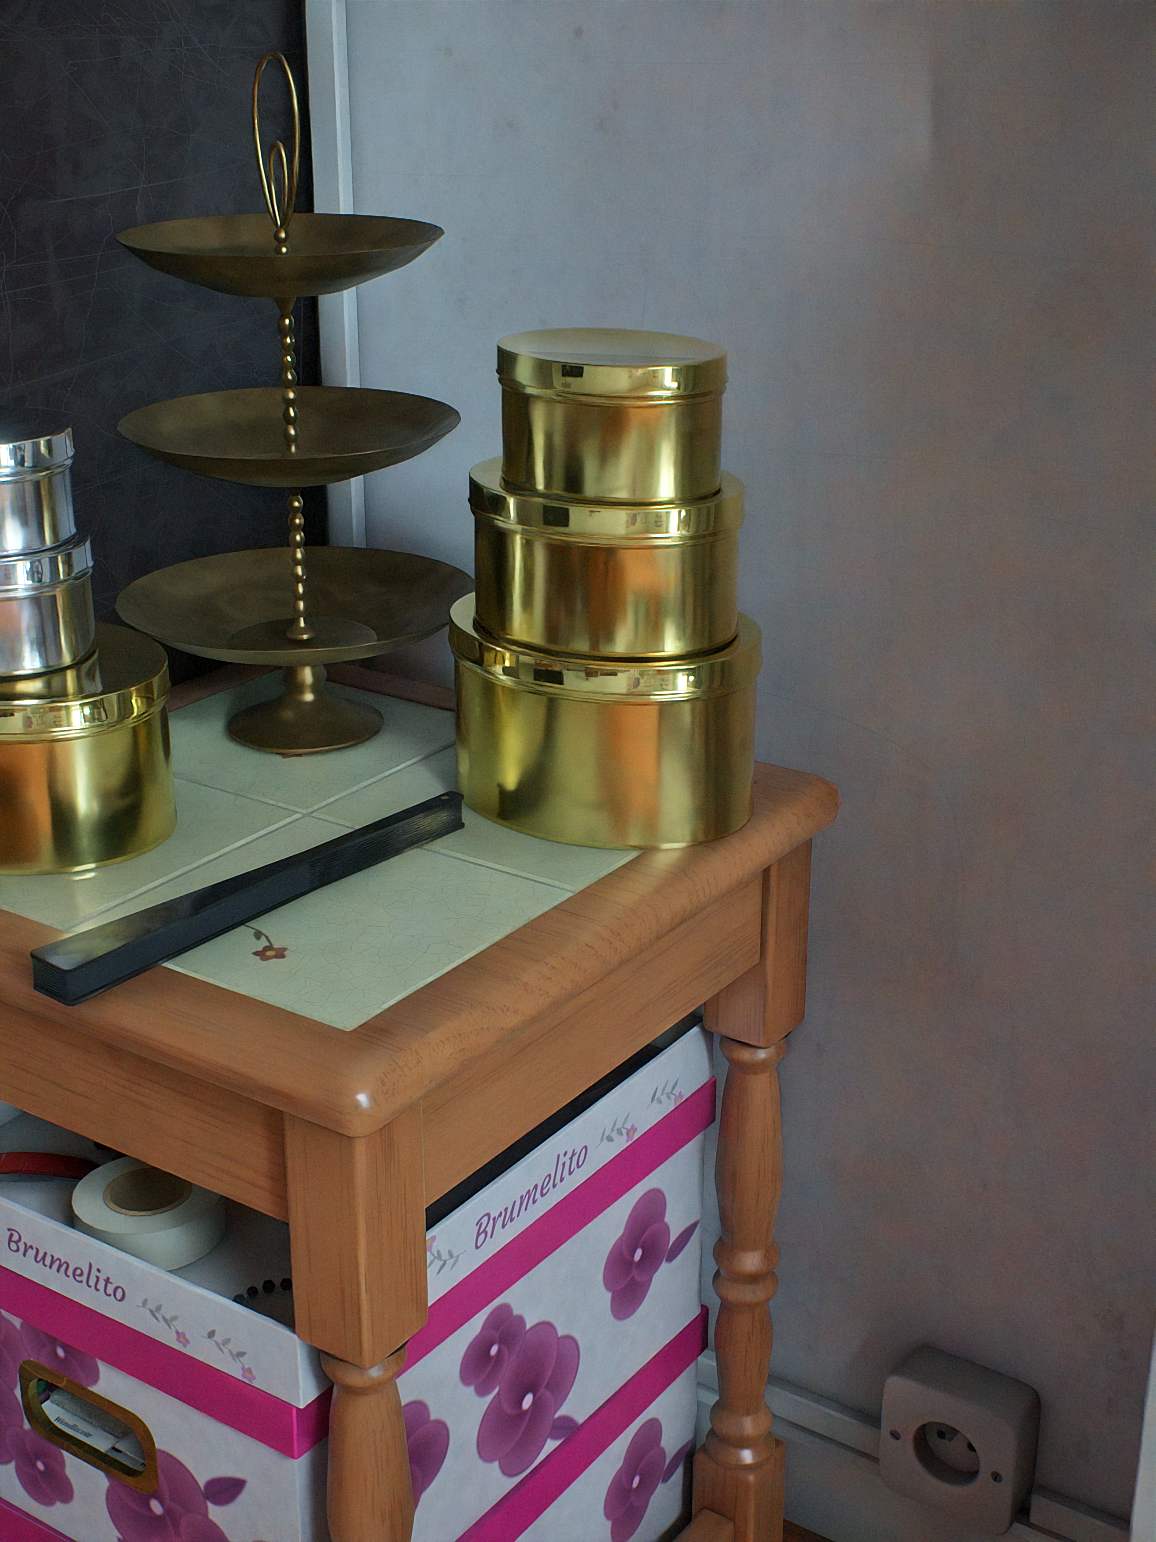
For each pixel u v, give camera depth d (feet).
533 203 3.727
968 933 3.669
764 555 3.674
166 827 3.193
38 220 3.476
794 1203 4.076
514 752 3.178
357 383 4.067
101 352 3.648
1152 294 3.151
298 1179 2.667
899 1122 3.876
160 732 3.143
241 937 2.887
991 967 3.663
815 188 3.410
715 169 3.503
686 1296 3.773
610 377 2.965
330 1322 2.717
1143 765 3.387
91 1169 3.336
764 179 3.457
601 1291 3.509
